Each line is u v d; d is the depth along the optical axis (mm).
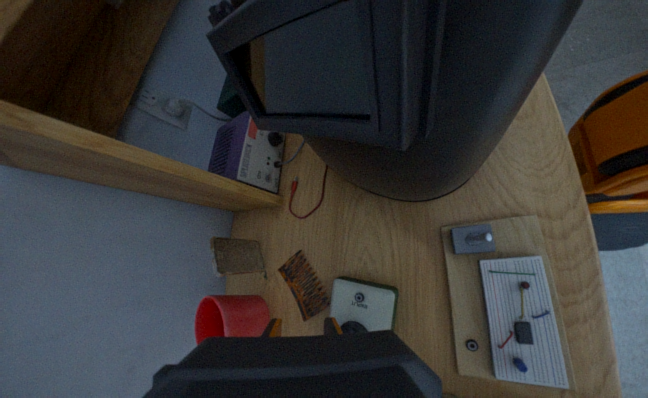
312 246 296
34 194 182
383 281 231
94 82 213
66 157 140
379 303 199
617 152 238
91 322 215
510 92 80
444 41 64
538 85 182
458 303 177
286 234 329
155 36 276
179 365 51
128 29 243
